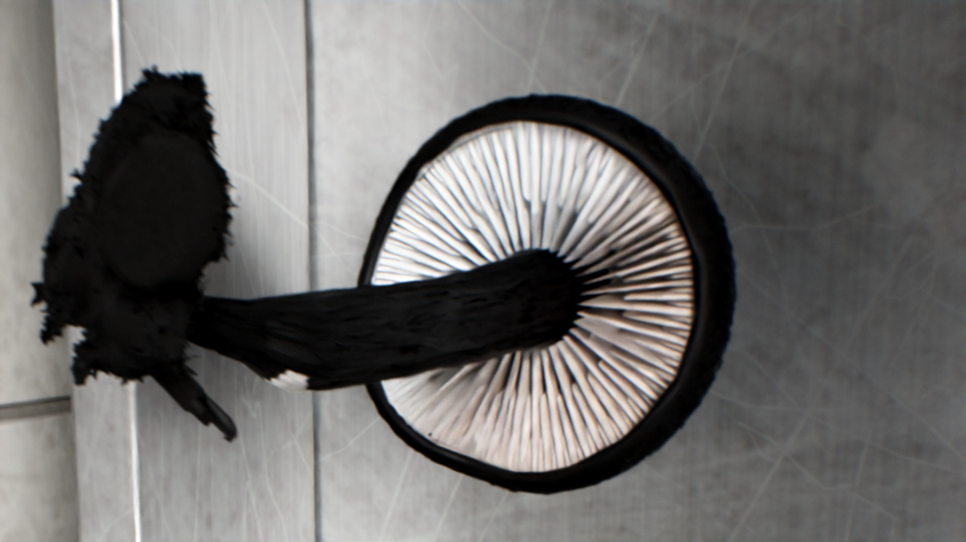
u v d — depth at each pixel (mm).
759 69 228
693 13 233
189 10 245
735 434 241
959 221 215
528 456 223
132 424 243
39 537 256
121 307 135
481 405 228
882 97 218
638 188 207
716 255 204
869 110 220
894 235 221
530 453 224
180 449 254
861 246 224
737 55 230
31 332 249
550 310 210
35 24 243
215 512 264
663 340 213
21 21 241
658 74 238
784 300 232
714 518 245
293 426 284
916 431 224
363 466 286
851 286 226
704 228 203
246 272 266
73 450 261
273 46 266
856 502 231
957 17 210
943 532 224
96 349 139
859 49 219
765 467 239
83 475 252
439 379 231
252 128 263
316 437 292
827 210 226
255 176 265
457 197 224
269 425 277
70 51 237
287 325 156
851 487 231
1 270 242
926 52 214
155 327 134
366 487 287
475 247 232
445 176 224
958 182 214
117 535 249
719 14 230
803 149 226
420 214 232
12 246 244
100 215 131
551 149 211
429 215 231
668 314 212
